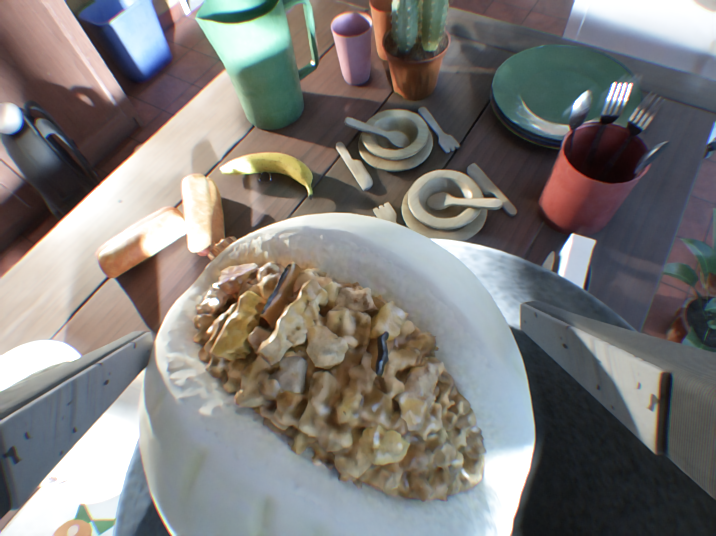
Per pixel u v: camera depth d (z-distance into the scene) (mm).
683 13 972
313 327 82
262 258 106
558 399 328
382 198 735
